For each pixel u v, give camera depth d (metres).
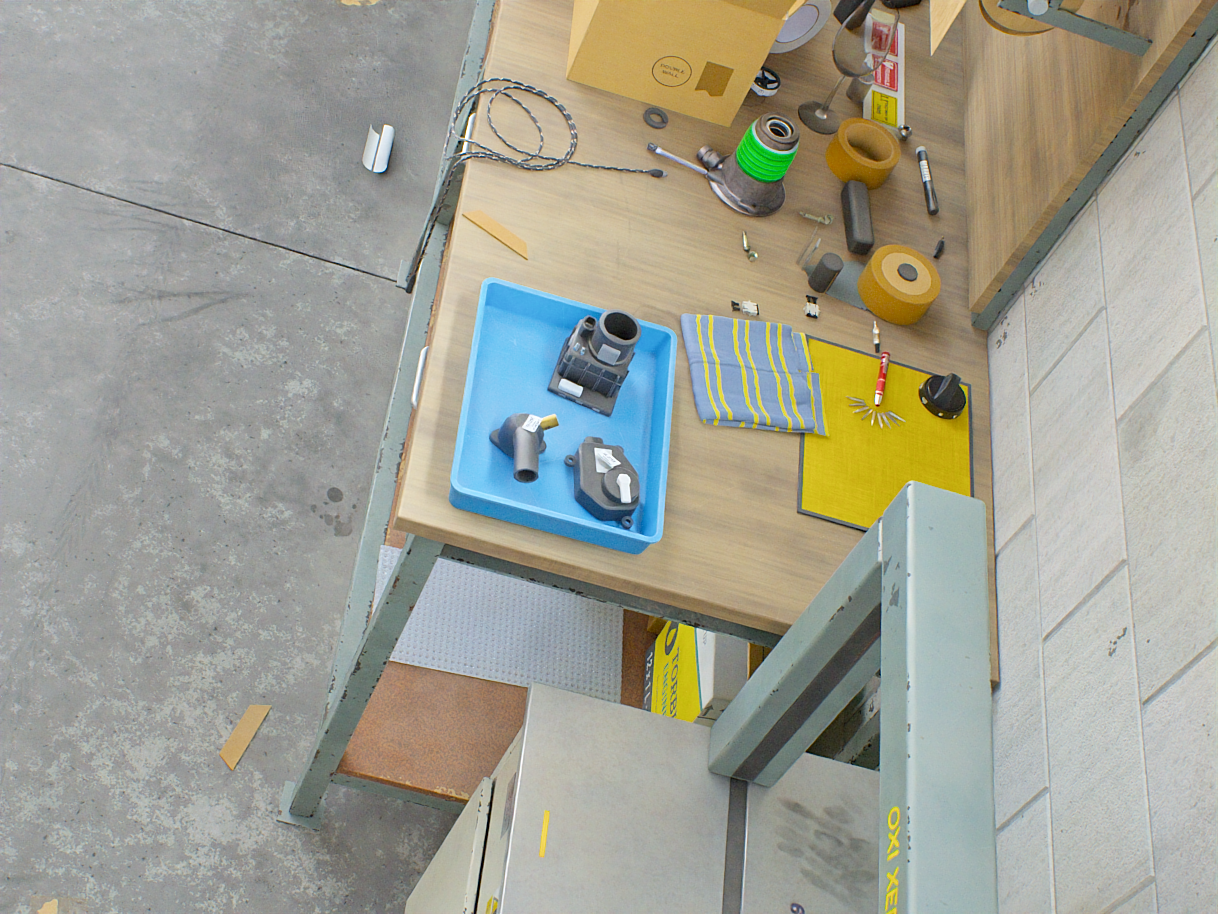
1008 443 2.633
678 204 2.759
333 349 3.571
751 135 2.727
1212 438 2.099
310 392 3.498
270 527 3.307
